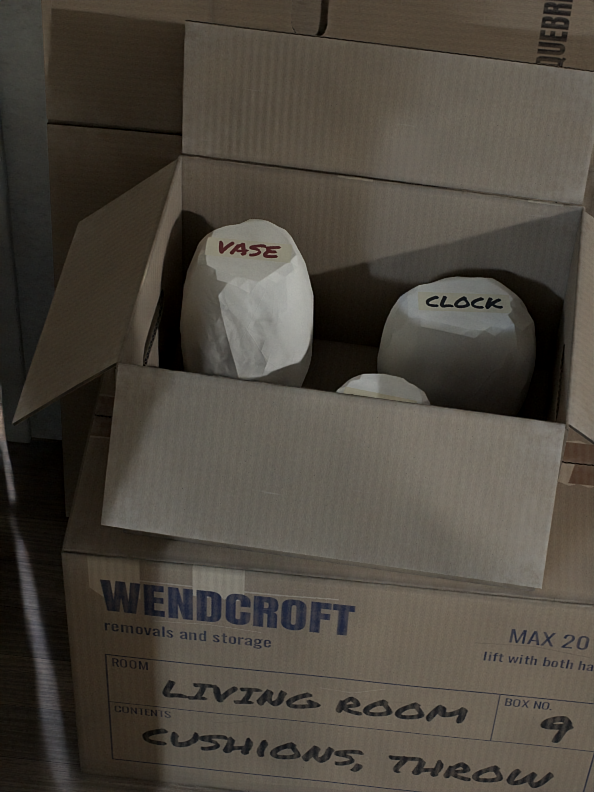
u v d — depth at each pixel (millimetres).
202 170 1798
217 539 1612
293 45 1699
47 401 1662
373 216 1807
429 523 1594
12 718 2082
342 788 2007
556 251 1804
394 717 1900
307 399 1590
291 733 1940
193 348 1777
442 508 1591
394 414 1584
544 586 1744
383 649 1816
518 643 1789
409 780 1982
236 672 1868
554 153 1728
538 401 1892
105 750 1999
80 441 2183
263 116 1749
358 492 1596
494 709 1873
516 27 1773
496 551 1591
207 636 1828
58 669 2127
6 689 2107
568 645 1783
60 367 1686
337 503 1599
